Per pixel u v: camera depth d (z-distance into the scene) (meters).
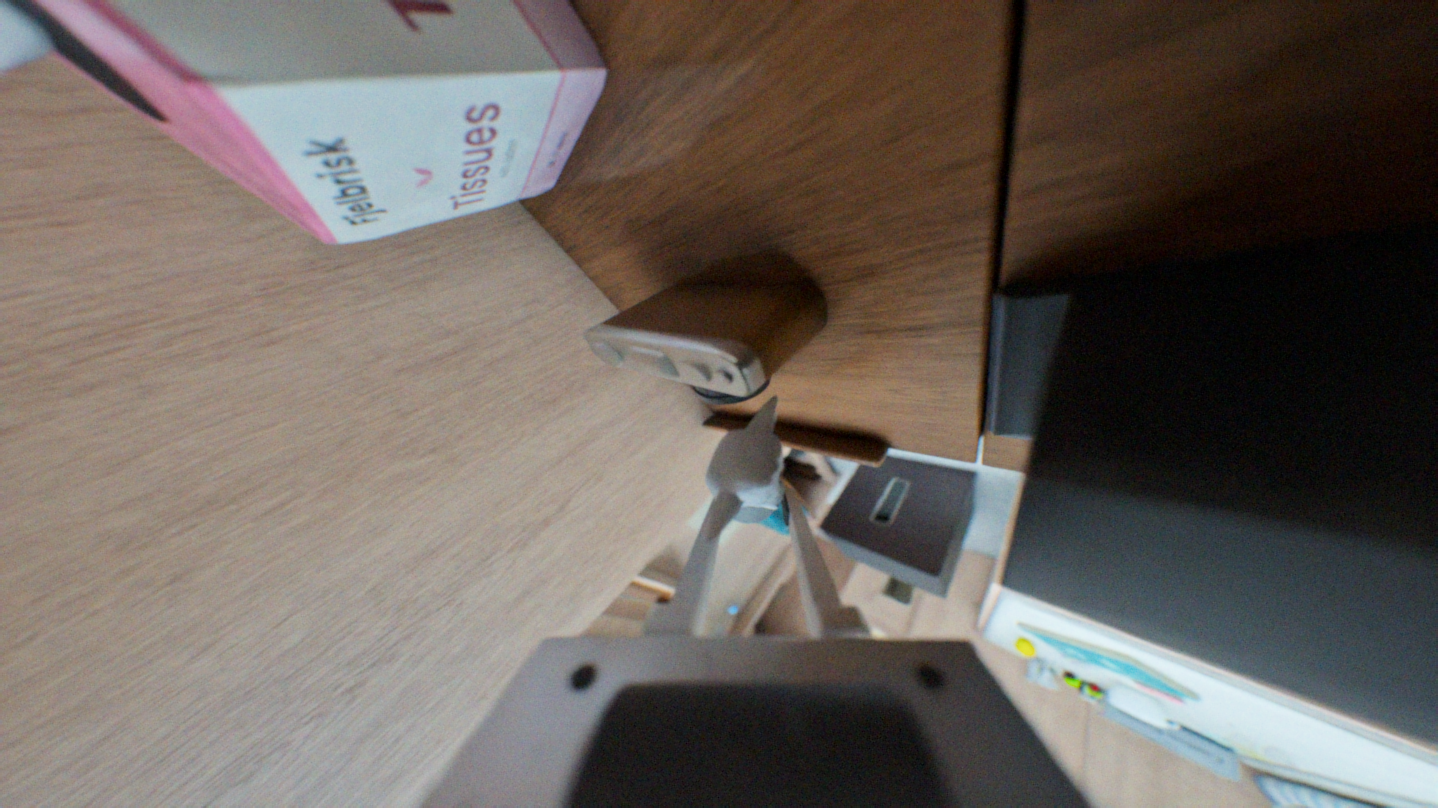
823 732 0.055
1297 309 0.063
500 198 0.179
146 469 0.154
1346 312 0.059
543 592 0.305
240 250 0.160
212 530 0.170
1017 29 0.079
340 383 0.191
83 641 0.151
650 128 0.137
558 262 0.259
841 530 1.358
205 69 0.071
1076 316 0.088
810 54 0.095
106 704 0.159
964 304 0.135
